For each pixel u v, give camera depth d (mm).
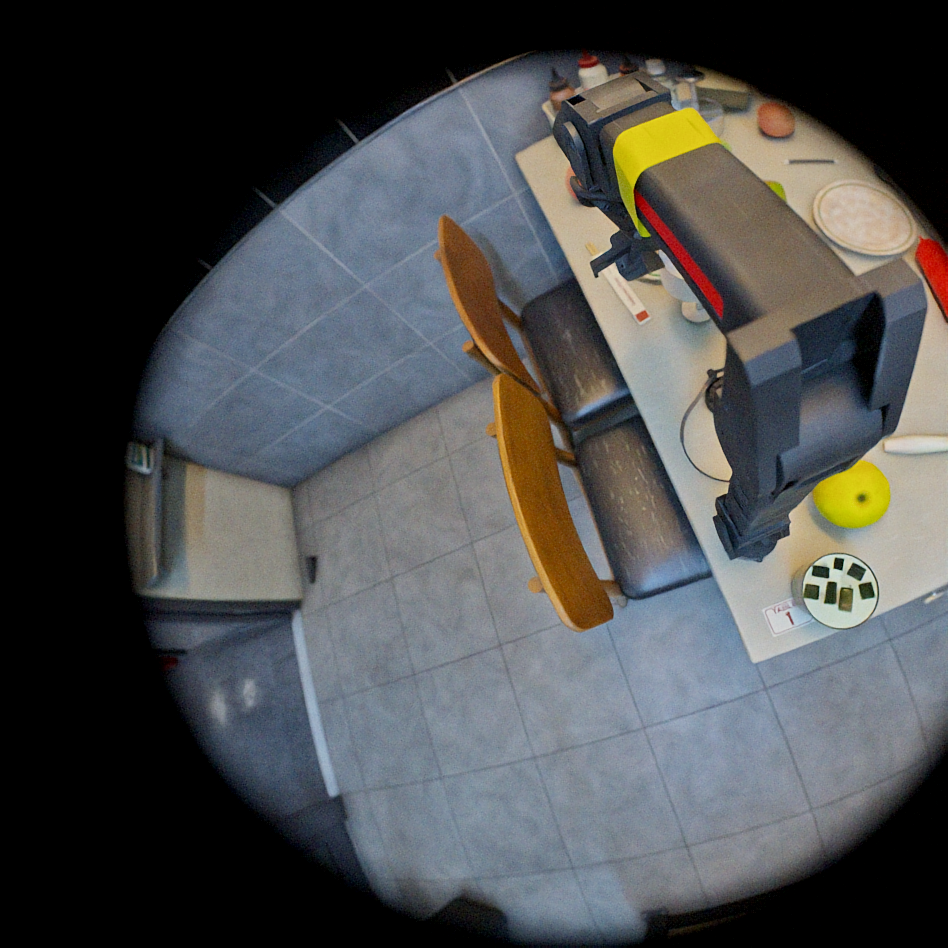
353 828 1420
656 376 644
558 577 592
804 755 1058
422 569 1557
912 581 478
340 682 1570
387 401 1566
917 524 490
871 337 181
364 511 1705
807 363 180
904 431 517
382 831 1382
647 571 861
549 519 673
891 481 511
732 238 167
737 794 1087
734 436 210
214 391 1163
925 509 490
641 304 671
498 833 1260
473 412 1638
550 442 800
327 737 1538
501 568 1459
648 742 1194
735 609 540
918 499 495
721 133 709
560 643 1339
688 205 179
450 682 1426
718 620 1211
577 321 1042
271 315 1020
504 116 775
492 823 1274
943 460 493
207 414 1235
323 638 1640
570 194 744
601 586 720
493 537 1494
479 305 819
